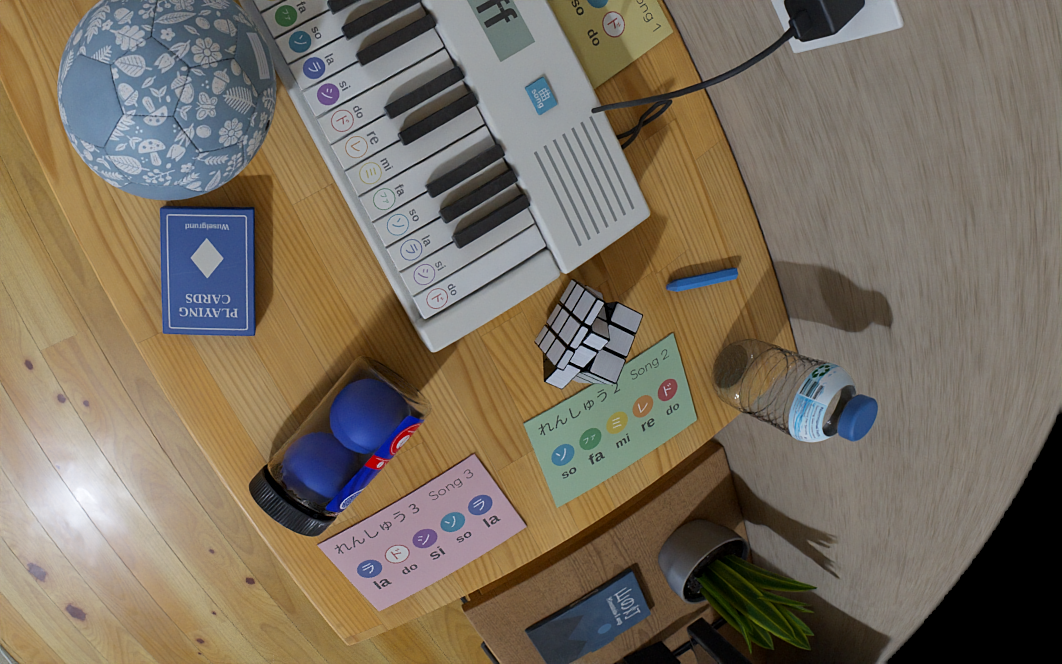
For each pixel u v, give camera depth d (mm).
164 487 1176
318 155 541
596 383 482
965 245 273
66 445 1180
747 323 531
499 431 518
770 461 638
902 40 305
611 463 513
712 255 538
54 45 545
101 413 1191
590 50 553
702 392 523
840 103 386
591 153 495
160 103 405
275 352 523
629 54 553
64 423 1186
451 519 506
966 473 233
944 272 299
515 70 500
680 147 548
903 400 356
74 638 1117
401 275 489
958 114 267
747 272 536
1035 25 181
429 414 519
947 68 269
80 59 421
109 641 1120
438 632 1141
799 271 499
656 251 537
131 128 407
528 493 511
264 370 521
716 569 634
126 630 1126
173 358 520
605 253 537
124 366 1204
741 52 486
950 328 292
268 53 463
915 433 334
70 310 1213
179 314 506
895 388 369
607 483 512
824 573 500
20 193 1234
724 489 763
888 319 376
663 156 547
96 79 411
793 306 522
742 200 544
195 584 1149
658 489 779
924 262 323
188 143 414
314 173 539
